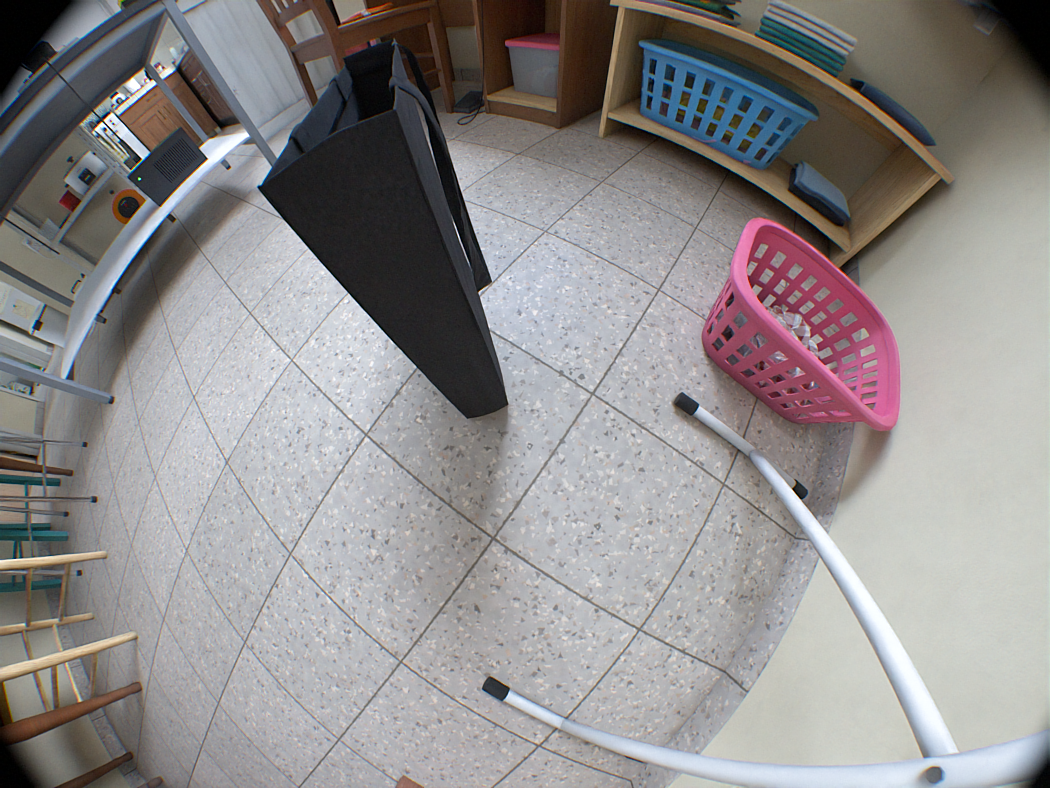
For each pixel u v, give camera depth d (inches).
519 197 24.61
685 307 21.07
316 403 19.24
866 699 5.12
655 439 18.37
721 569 16.01
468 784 11.75
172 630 13.22
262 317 21.71
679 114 22.37
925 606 5.20
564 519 17.17
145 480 17.24
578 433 18.53
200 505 16.90
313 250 4.45
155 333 22.61
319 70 33.54
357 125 2.71
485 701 13.97
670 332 20.44
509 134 28.80
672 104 20.82
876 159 14.94
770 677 10.76
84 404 20.25
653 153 27.82
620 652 14.84
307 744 11.81
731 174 27.48
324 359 20.19
